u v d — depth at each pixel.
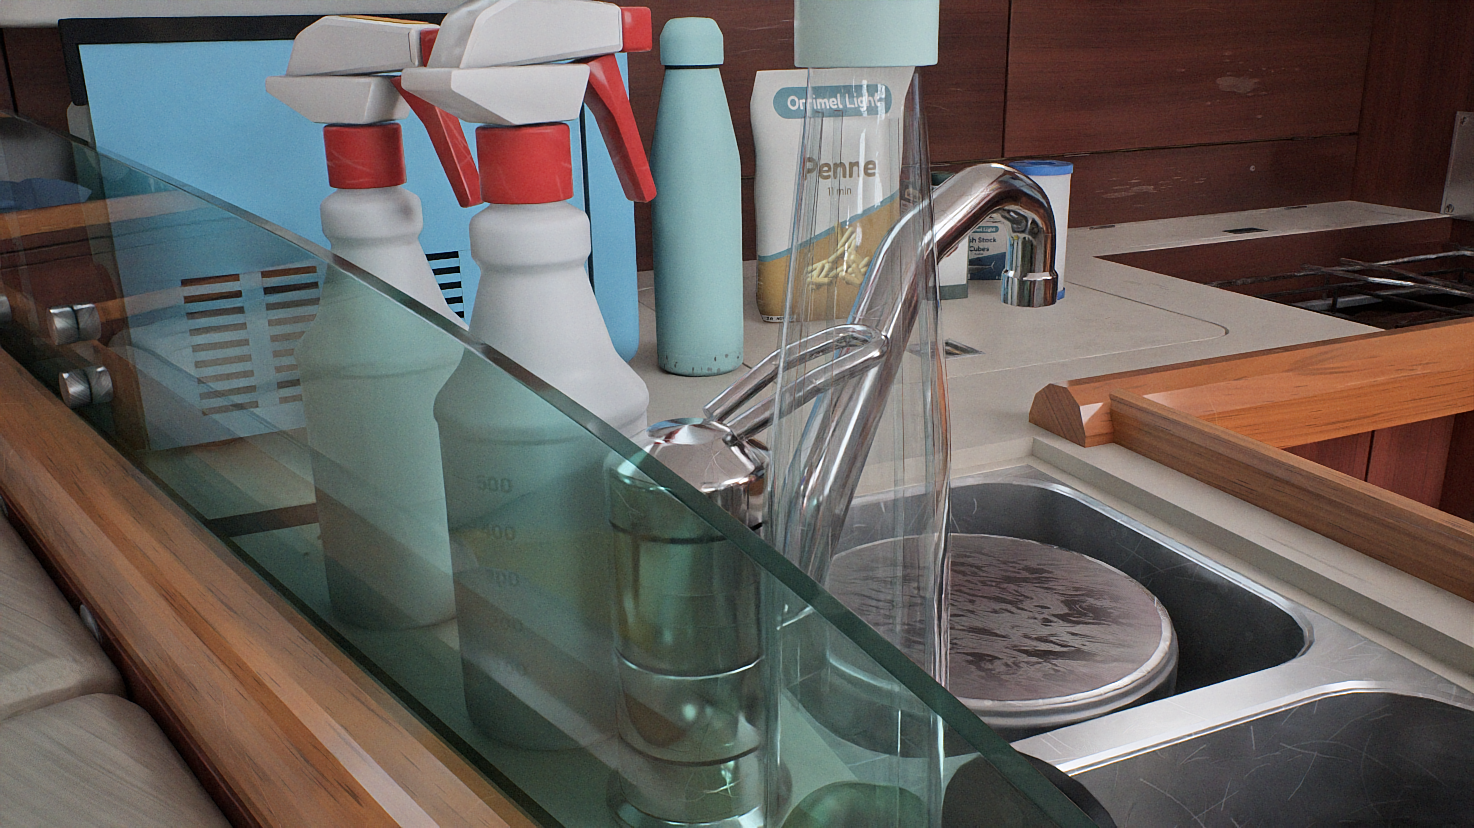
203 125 0.730
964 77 1.459
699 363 0.945
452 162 0.503
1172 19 1.556
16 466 0.738
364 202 0.517
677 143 0.897
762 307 1.109
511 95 0.404
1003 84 1.483
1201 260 1.471
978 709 0.537
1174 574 0.668
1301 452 0.941
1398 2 1.660
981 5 1.440
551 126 0.418
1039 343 1.031
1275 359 0.852
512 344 0.427
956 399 0.885
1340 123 1.723
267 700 0.439
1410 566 0.596
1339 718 0.527
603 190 0.861
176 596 0.519
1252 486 0.684
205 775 0.537
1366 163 1.741
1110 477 0.736
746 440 0.391
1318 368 0.857
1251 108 1.650
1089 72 1.528
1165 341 1.030
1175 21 1.559
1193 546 0.663
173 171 0.729
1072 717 0.538
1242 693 0.520
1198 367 0.829
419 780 0.382
